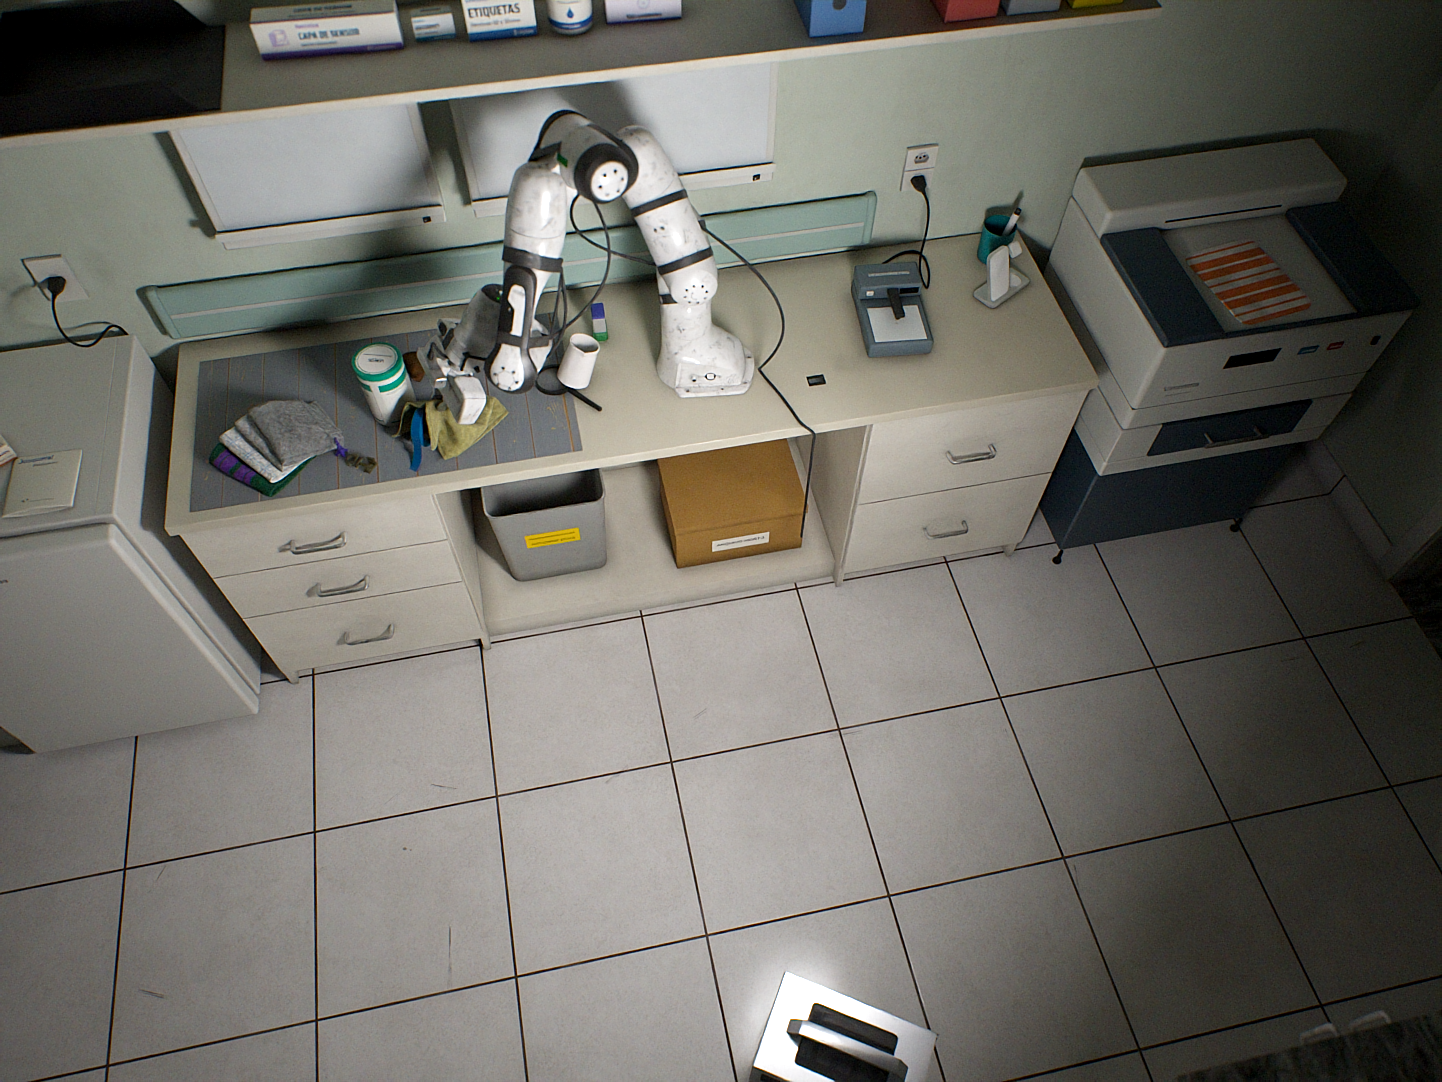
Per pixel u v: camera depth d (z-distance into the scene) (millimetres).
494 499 2867
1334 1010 2429
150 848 2600
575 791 2693
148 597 2247
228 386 2384
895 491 2654
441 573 2533
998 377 2429
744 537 2905
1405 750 2782
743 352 2392
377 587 2525
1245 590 3046
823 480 2952
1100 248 2504
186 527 2185
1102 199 2470
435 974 2449
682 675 2876
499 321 1959
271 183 2108
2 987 2422
